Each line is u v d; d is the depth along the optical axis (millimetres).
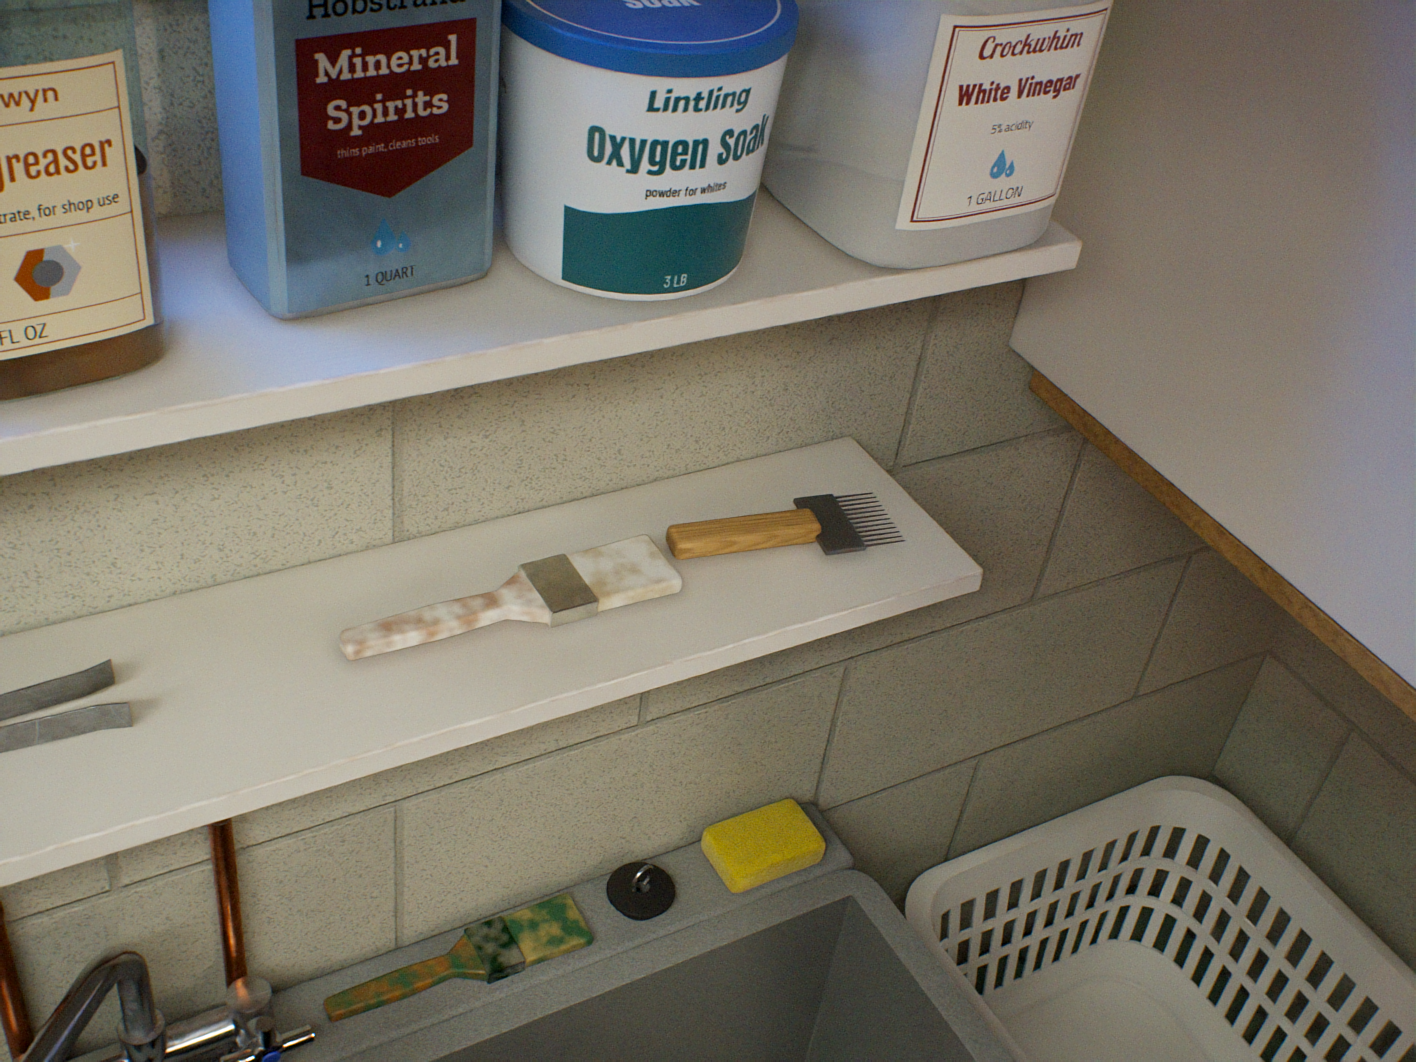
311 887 1189
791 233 878
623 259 781
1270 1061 1794
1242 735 1836
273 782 853
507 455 1025
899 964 1324
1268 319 985
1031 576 1428
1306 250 948
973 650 1455
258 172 697
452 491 1020
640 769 1308
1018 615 1458
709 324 809
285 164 694
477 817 1238
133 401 682
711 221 783
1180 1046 1789
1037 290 1165
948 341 1174
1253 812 1849
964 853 1696
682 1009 1335
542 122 748
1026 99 819
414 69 702
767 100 764
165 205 806
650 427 1074
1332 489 973
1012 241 883
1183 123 1008
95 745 856
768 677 1319
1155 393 1085
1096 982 1844
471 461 1012
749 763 1383
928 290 876
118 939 1117
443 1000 1234
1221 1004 1758
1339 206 921
